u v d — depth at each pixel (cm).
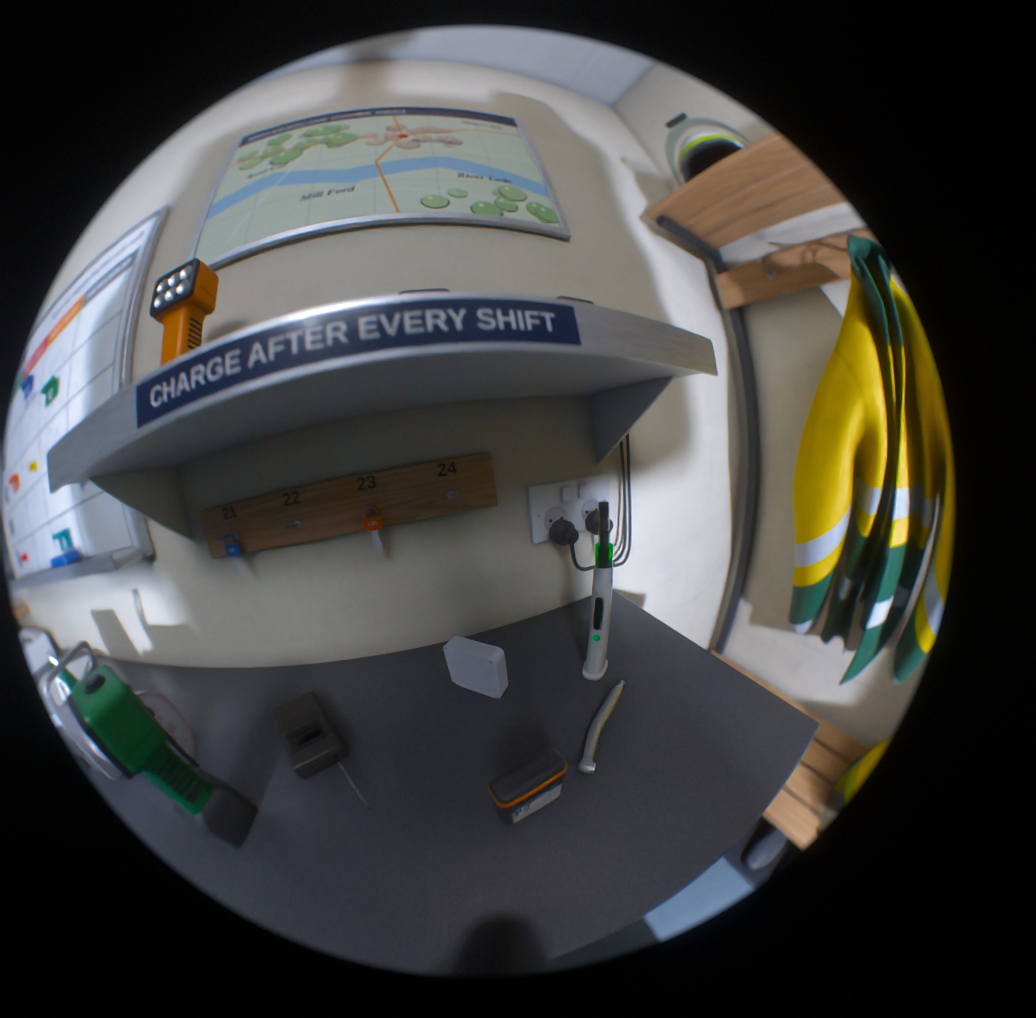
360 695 28.3
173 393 9.2
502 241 30.9
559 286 34.5
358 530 32.1
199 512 25.5
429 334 13.0
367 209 24.1
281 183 17.9
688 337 17.9
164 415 9.2
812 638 31.6
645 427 42.7
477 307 13.3
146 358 18.9
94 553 17.6
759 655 47.9
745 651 53.3
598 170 30.9
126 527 20.7
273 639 32.1
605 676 27.0
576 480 39.3
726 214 22.4
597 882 5.6
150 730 5.6
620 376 24.9
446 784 16.7
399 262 28.2
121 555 18.1
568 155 28.6
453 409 34.0
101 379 14.4
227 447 25.2
